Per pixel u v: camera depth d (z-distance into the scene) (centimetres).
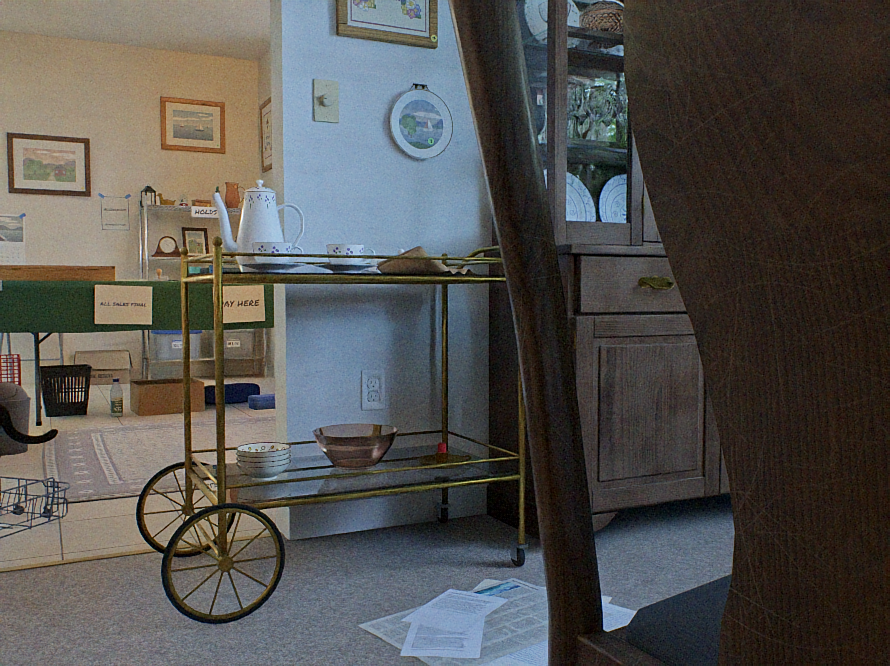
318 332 229.3
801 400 35.2
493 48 48.2
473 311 250.4
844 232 31.8
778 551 37.0
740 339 37.7
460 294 248.2
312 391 229.4
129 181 650.0
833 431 33.9
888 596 32.4
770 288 35.6
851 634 34.0
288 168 223.3
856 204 31.1
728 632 40.1
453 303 247.3
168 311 446.4
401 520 242.0
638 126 39.9
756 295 36.4
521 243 50.0
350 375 234.1
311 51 224.5
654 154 39.4
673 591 188.2
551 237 50.9
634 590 188.9
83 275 430.6
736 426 38.5
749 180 35.1
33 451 356.6
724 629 40.3
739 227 36.2
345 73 229.0
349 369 233.8
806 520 35.5
